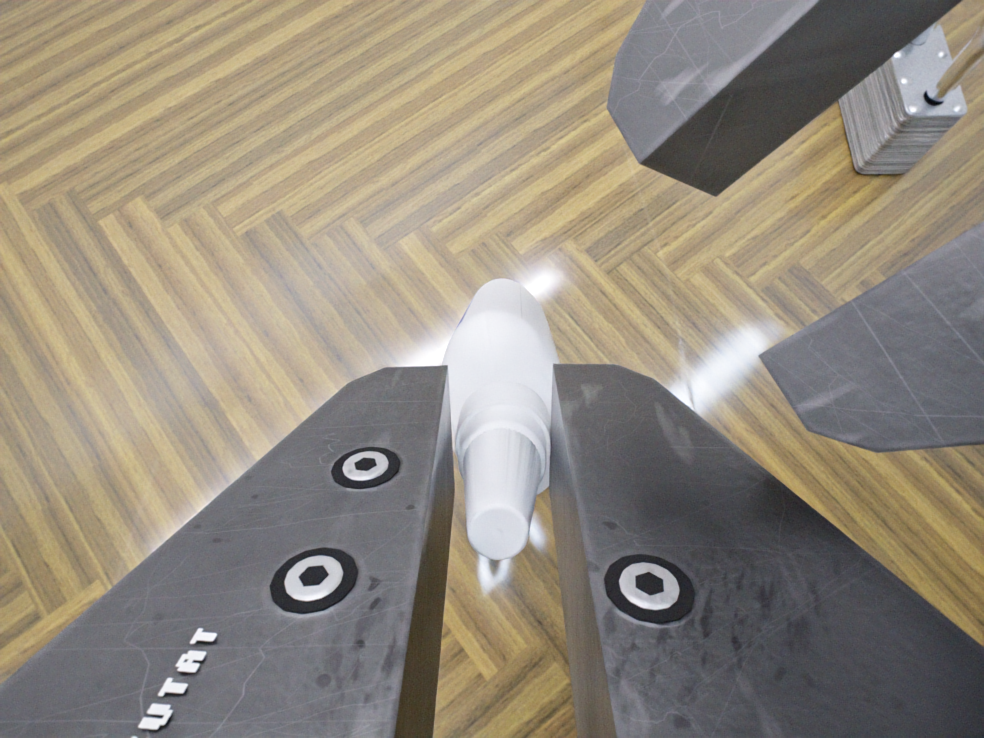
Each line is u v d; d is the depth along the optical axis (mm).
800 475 255
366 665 52
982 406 59
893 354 64
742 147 90
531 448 93
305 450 81
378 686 51
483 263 287
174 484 256
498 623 238
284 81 321
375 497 72
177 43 329
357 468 76
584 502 70
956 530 247
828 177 300
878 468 255
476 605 240
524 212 295
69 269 287
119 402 267
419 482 74
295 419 264
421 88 319
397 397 92
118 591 61
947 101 263
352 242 291
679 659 52
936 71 268
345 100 317
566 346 273
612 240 290
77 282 285
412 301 281
